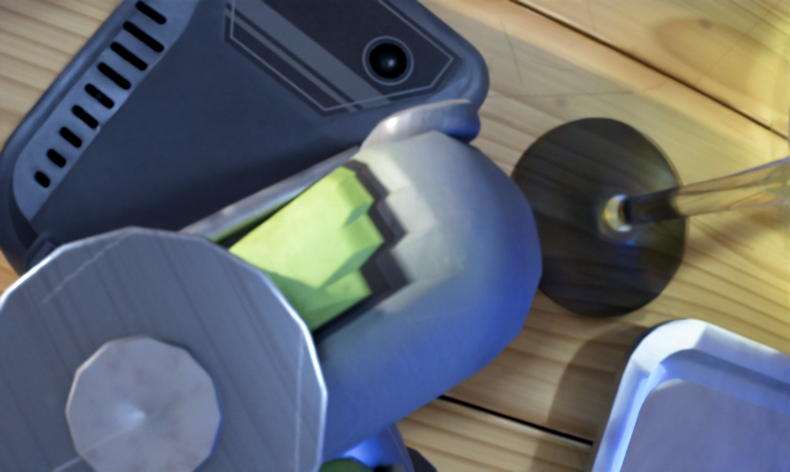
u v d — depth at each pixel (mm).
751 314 201
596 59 195
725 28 206
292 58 144
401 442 60
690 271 197
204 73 139
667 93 200
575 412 186
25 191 131
